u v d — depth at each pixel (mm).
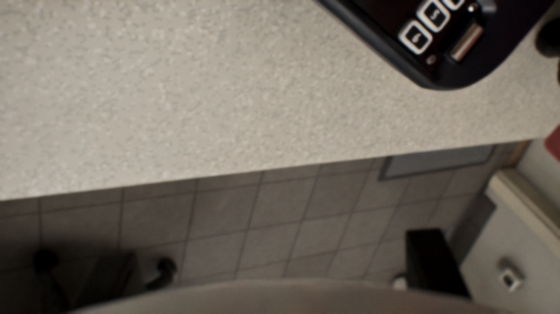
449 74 213
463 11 202
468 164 2075
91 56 207
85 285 65
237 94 246
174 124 242
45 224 1451
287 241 1934
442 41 205
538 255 2060
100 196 1465
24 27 190
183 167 260
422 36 197
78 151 231
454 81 217
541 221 2022
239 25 224
